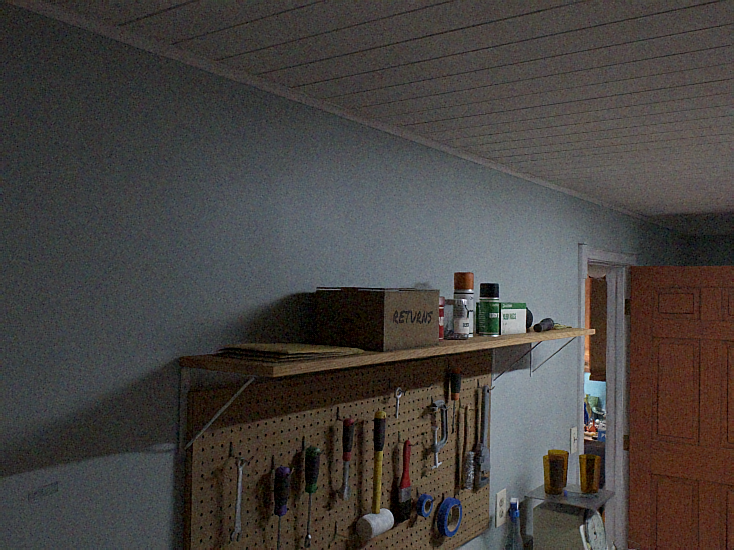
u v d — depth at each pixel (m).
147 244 1.309
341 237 1.789
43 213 1.144
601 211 3.519
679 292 3.789
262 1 1.119
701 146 2.164
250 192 1.526
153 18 1.197
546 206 2.921
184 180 1.379
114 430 1.253
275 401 1.557
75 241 1.190
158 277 1.329
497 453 2.542
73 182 1.187
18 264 1.111
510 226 2.629
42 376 1.143
